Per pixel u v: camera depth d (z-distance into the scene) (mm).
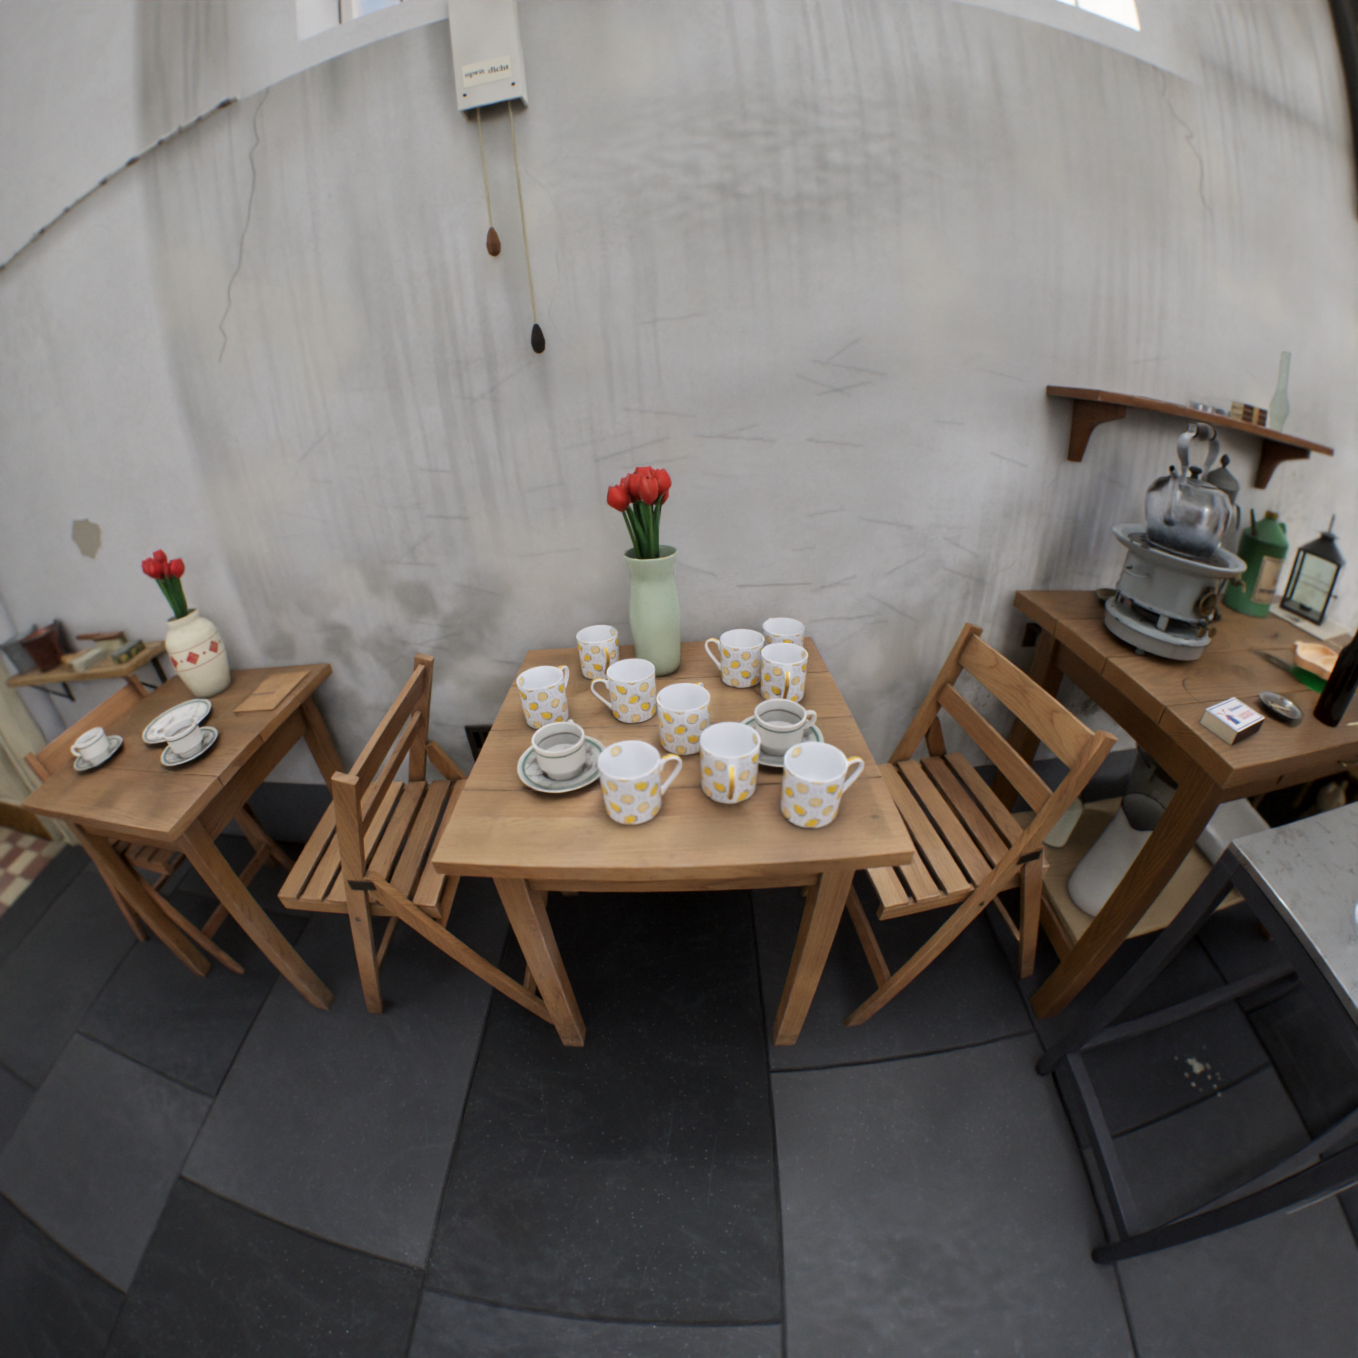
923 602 1088
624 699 883
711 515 1041
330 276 827
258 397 957
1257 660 652
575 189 739
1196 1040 698
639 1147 853
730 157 687
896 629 1127
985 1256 522
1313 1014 569
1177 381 734
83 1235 499
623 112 655
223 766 897
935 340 813
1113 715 794
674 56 586
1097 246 640
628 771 748
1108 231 616
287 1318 493
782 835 653
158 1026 1041
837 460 959
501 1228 712
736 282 810
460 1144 867
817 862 613
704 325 856
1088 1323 332
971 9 430
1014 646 1115
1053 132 537
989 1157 686
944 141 605
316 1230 668
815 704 901
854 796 695
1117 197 571
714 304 835
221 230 758
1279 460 696
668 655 1012
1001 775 1195
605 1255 663
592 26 559
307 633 1257
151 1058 952
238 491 1071
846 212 715
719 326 855
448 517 1083
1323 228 391
